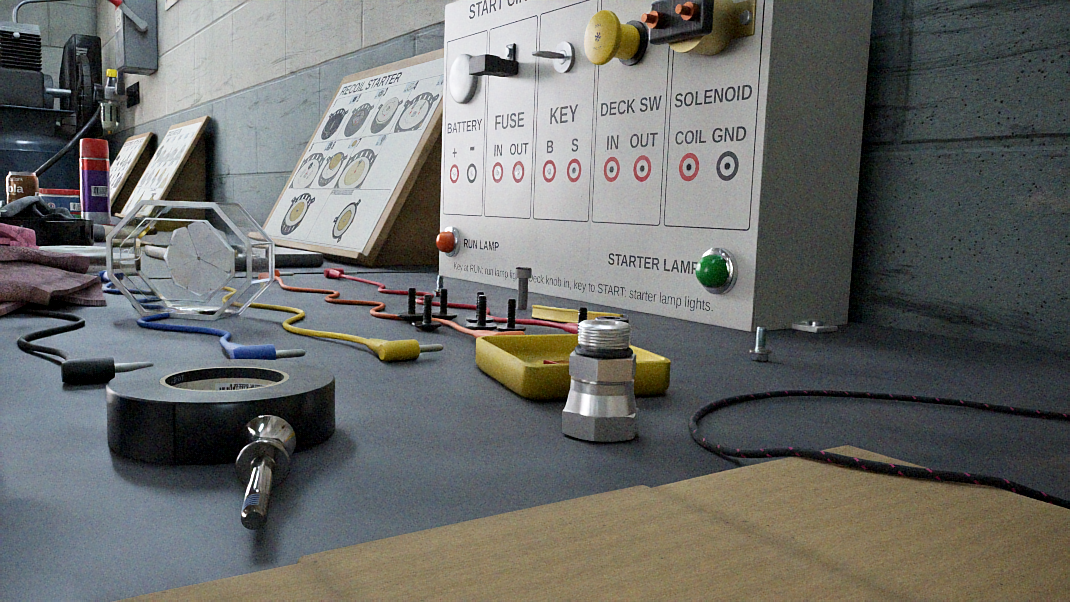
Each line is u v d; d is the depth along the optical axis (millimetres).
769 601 158
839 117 610
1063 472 275
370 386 365
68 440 270
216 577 176
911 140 617
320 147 1363
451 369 409
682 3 569
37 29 3355
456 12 904
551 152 768
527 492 236
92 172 2081
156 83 2876
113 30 3580
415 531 205
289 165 1765
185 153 2220
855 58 612
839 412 348
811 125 593
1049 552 188
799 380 414
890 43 628
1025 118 552
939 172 600
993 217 570
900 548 187
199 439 248
